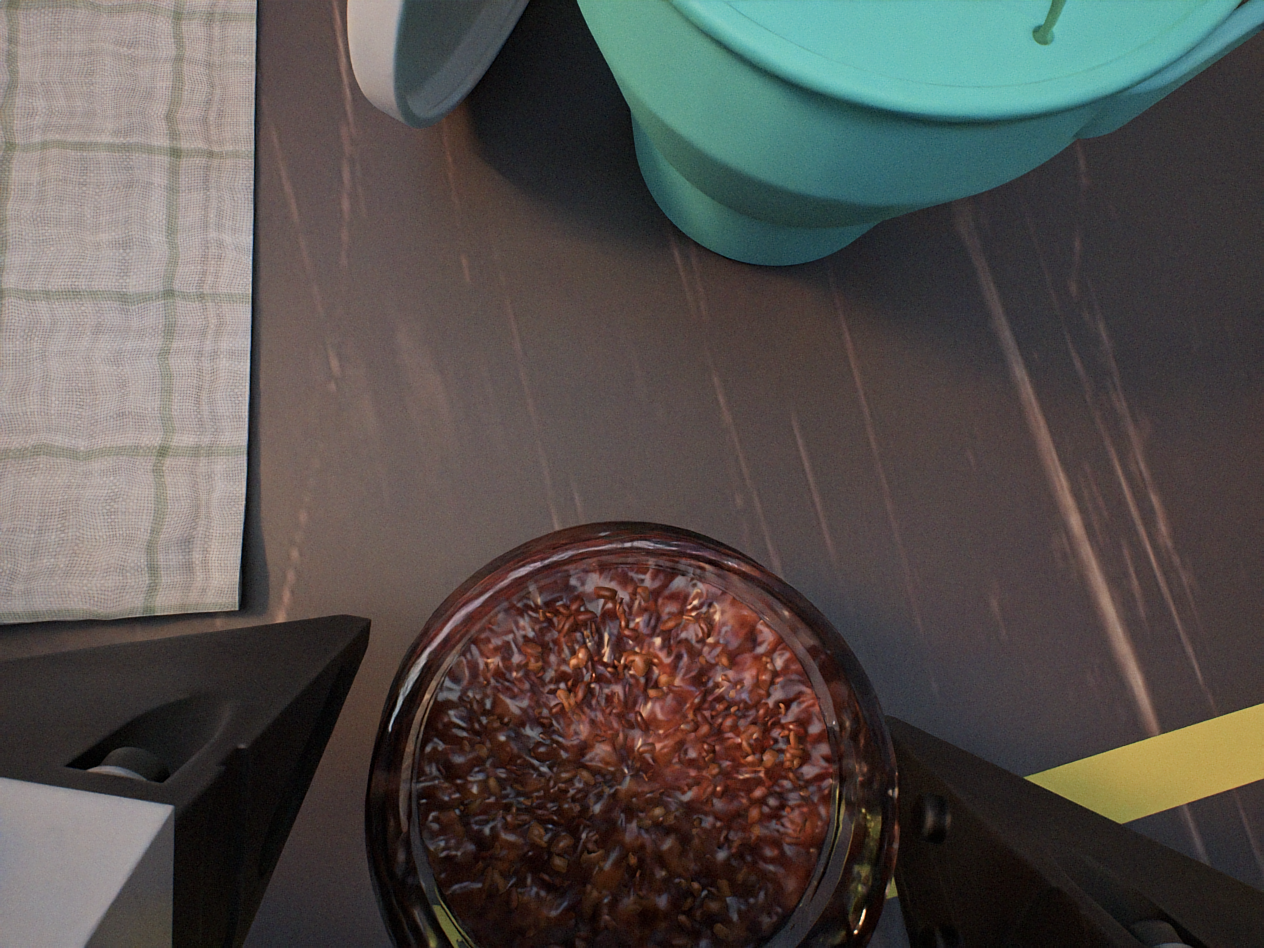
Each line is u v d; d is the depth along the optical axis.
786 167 0.111
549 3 0.183
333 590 0.161
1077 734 0.169
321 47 0.177
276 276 0.169
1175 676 0.172
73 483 0.156
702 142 0.114
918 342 0.178
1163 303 0.184
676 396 0.172
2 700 0.077
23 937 0.052
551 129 0.179
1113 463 0.178
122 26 0.171
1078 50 0.096
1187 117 0.192
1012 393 0.178
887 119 0.097
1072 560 0.174
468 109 0.178
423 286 0.172
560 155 0.178
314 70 0.177
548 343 0.172
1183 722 0.171
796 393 0.175
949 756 0.121
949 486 0.174
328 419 0.166
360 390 0.167
